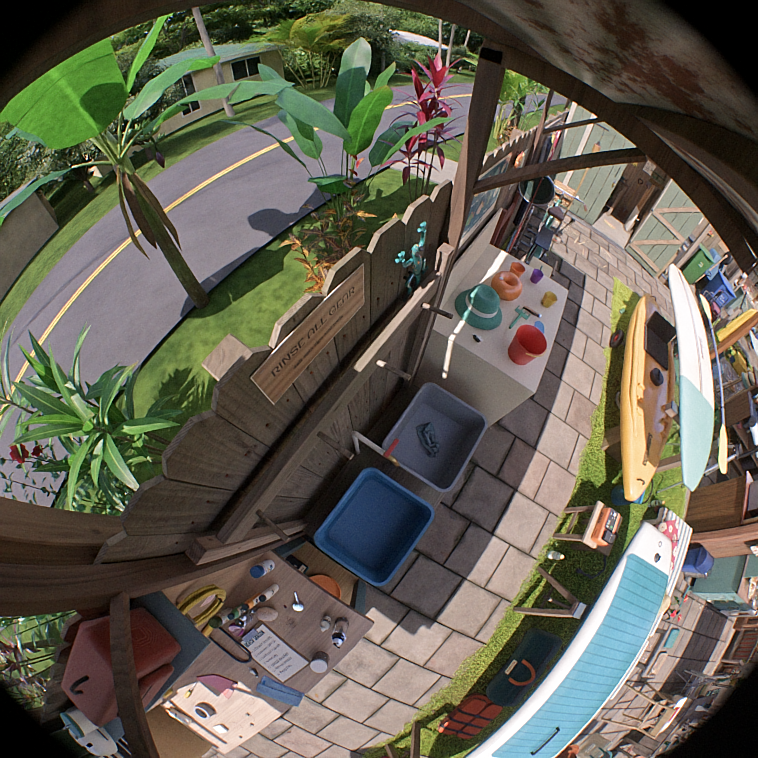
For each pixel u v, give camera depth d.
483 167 0.799
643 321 2.124
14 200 0.517
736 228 0.182
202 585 0.609
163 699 0.579
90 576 0.211
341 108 1.910
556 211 2.114
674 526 1.368
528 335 1.287
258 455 0.616
